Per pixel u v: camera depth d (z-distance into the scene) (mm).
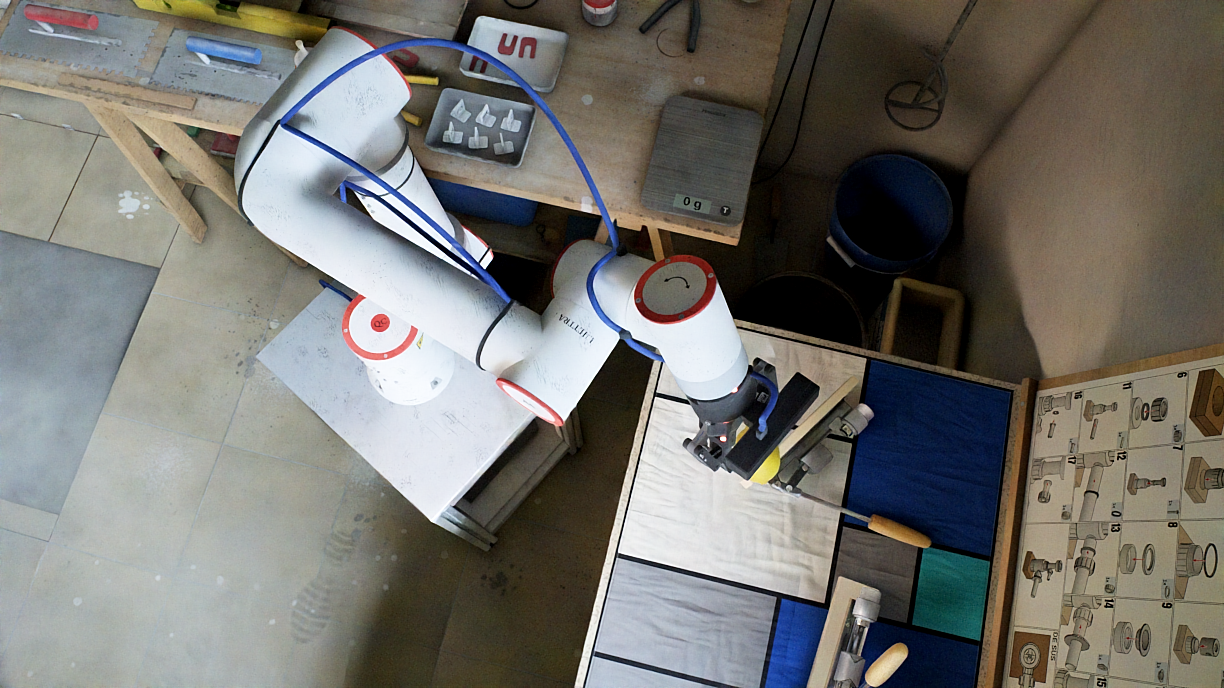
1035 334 1499
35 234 2303
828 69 1912
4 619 2019
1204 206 1060
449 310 866
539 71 1517
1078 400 1021
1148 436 918
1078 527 963
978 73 1804
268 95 1505
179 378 2190
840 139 2152
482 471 1494
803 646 1266
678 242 2013
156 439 2145
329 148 905
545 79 1512
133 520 2087
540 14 1555
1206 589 806
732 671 1256
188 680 1983
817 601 1284
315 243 908
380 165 1042
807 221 2317
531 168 1466
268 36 1541
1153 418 919
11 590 2038
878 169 2130
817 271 2276
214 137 2091
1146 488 900
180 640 2009
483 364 873
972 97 1881
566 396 845
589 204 1447
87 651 2000
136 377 2190
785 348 1396
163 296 2253
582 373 852
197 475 2119
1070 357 1342
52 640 2006
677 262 827
